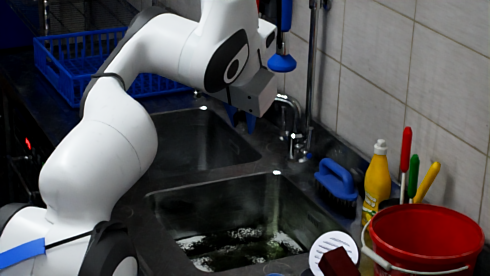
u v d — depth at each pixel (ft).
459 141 7.294
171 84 10.779
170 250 7.675
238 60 5.143
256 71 5.518
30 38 18.135
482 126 7.031
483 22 6.860
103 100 4.660
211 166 10.383
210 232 8.919
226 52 5.047
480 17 6.881
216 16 5.066
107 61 4.968
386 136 8.166
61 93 10.427
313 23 8.694
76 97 10.466
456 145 7.334
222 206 8.880
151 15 5.170
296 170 8.985
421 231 7.192
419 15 7.512
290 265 7.523
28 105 10.143
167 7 12.147
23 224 4.415
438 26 7.320
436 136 7.540
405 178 8.005
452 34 7.185
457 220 7.051
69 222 4.360
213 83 5.077
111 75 4.853
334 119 8.898
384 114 8.144
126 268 4.316
